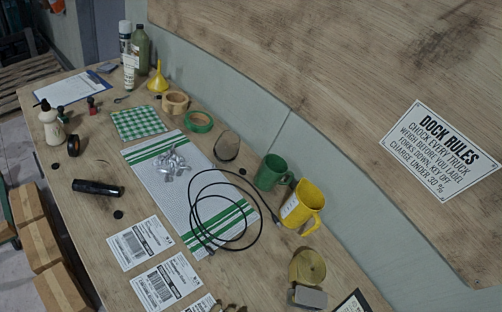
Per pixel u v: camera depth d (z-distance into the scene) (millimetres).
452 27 211
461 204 285
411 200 381
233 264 571
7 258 1456
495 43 173
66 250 1511
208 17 695
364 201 511
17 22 2771
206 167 745
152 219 640
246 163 765
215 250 593
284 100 611
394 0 264
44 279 1098
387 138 391
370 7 305
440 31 228
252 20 565
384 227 474
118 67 1123
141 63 1013
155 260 577
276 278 546
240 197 683
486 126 219
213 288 537
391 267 478
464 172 268
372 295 500
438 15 220
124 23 948
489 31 174
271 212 647
